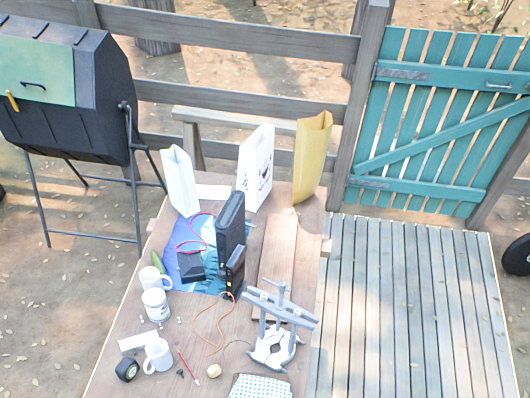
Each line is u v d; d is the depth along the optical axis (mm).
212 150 2769
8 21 1903
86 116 1925
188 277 1509
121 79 2096
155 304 1365
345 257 2729
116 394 1299
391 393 2229
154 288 1392
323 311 2513
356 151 2571
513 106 2212
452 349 2409
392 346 2384
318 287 2586
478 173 2584
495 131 2358
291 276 1552
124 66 2110
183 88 2448
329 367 2296
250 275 1572
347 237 2826
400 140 2472
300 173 1651
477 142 2422
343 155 2572
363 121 2407
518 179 2645
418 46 2066
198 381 1334
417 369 2312
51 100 1885
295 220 1711
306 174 1646
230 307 1490
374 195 2826
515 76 2097
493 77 2111
